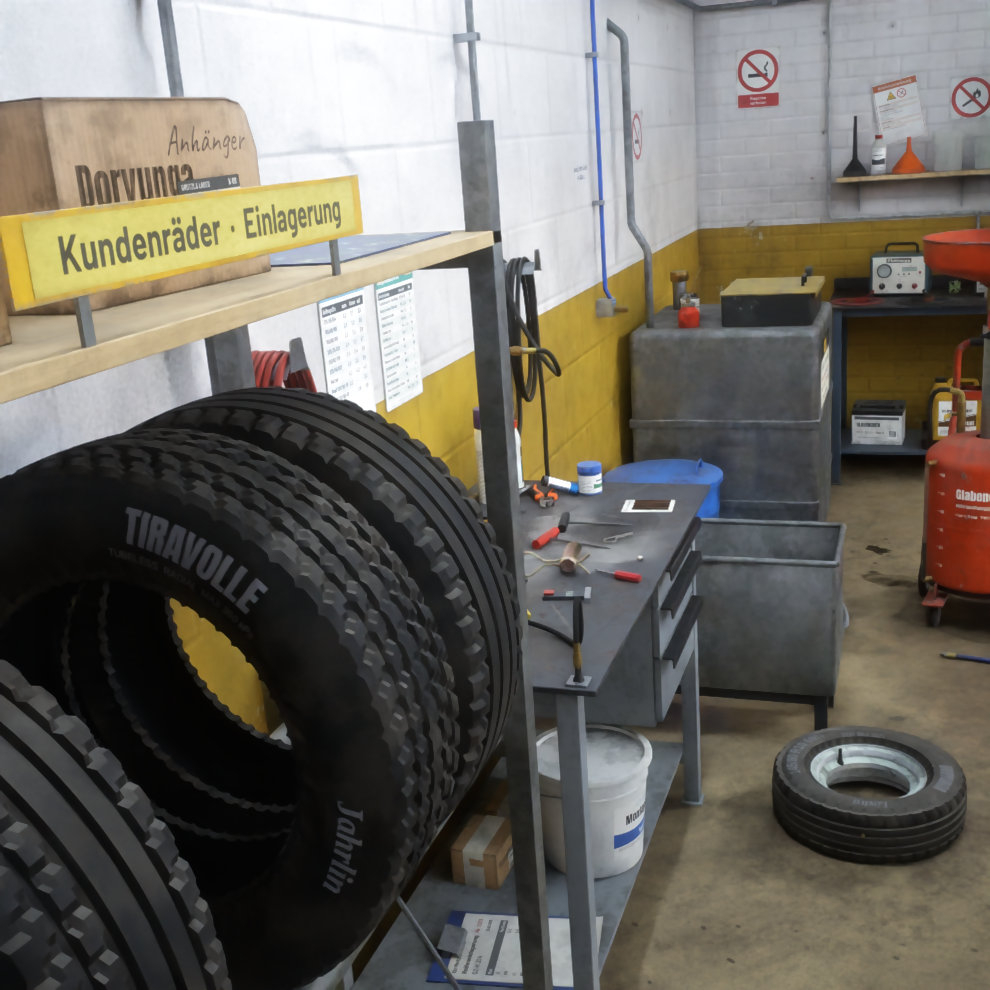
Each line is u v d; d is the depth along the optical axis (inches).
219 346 72.38
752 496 185.13
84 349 33.37
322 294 46.58
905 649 161.23
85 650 60.80
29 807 30.96
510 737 73.82
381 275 51.65
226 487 46.41
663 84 214.83
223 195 39.79
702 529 147.17
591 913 84.74
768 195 245.74
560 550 104.43
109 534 46.19
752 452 183.14
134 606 67.87
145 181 43.79
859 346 248.64
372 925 49.12
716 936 107.22
